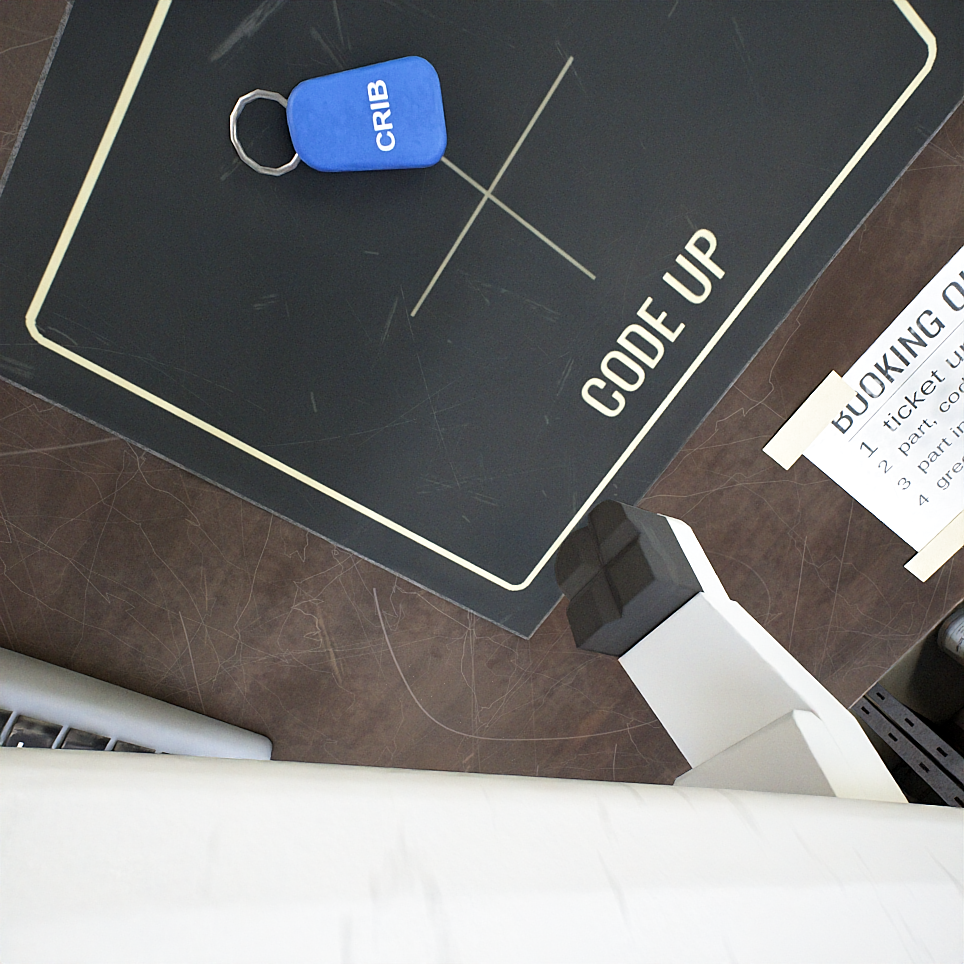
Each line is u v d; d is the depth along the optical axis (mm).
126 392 221
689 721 85
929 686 1509
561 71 202
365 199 208
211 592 260
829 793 64
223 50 187
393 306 223
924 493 294
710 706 82
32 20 180
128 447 231
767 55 209
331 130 190
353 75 185
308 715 293
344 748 305
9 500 232
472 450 250
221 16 183
